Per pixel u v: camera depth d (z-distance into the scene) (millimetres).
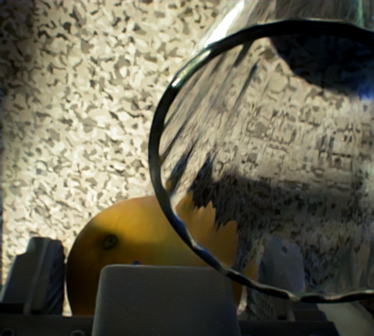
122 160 267
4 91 265
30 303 190
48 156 276
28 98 264
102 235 229
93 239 230
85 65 249
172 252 222
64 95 259
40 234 301
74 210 288
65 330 171
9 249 312
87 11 237
